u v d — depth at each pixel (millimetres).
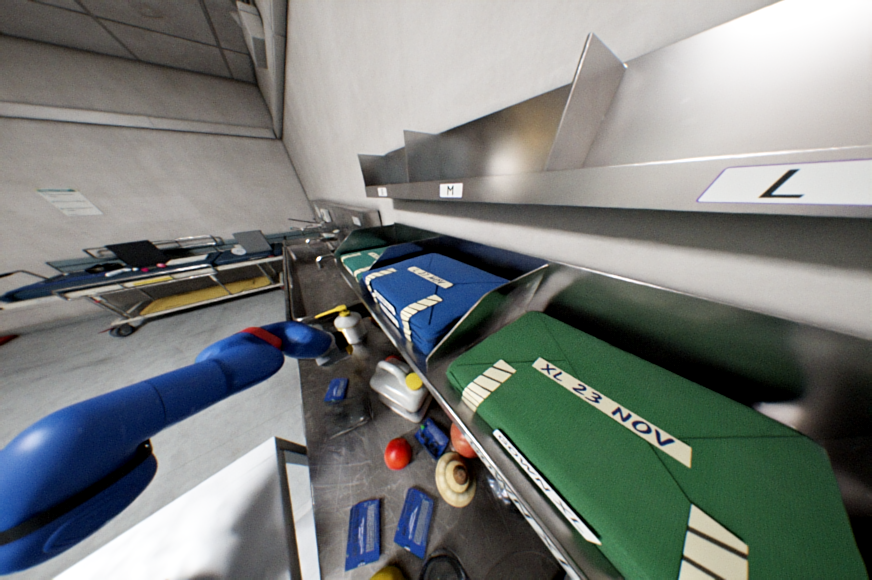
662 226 186
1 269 1658
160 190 1905
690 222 172
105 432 163
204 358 271
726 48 125
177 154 1848
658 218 186
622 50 162
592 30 170
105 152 1639
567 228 252
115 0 1047
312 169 1499
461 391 204
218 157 2000
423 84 337
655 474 127
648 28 149
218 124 1863
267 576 264
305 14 563
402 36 330
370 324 794
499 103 254
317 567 528
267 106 2001
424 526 310
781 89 118
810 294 142
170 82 1634
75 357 1596
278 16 670
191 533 301
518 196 199
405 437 429
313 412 484
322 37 541
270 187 2355
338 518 326
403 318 252
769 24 113
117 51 1406
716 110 136
